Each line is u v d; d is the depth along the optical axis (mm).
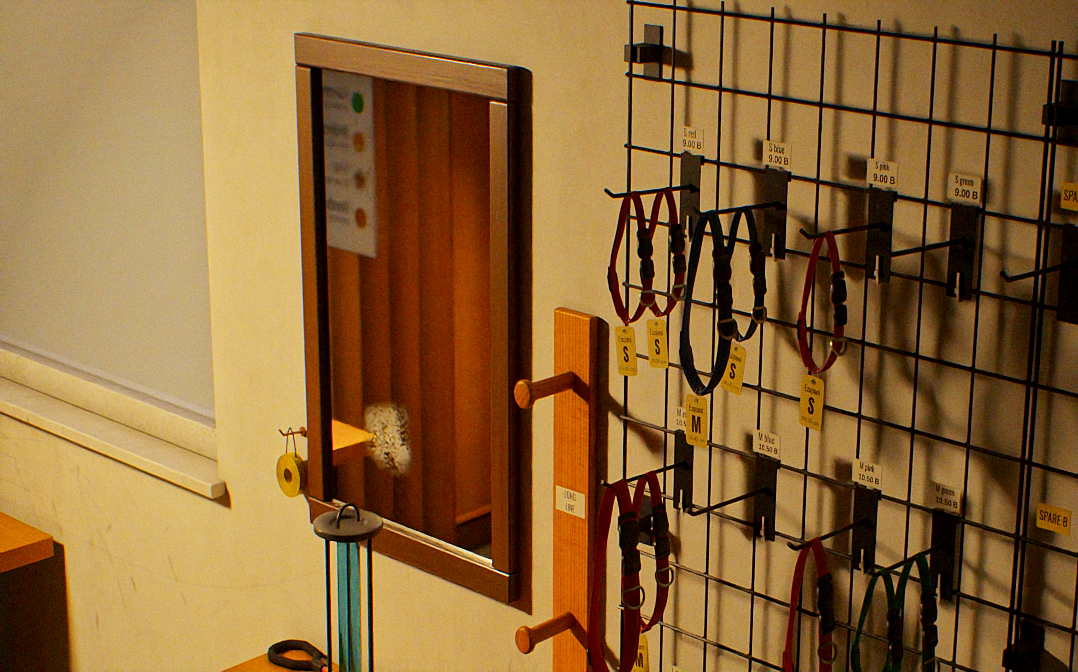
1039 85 1979
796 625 2339
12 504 3529
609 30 2350
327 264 2776
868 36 2105
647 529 2460
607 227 2416
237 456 3035
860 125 2135
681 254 2217
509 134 2468
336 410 2829
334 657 2970
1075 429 2031
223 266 2962
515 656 2691
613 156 2386
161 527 3218
